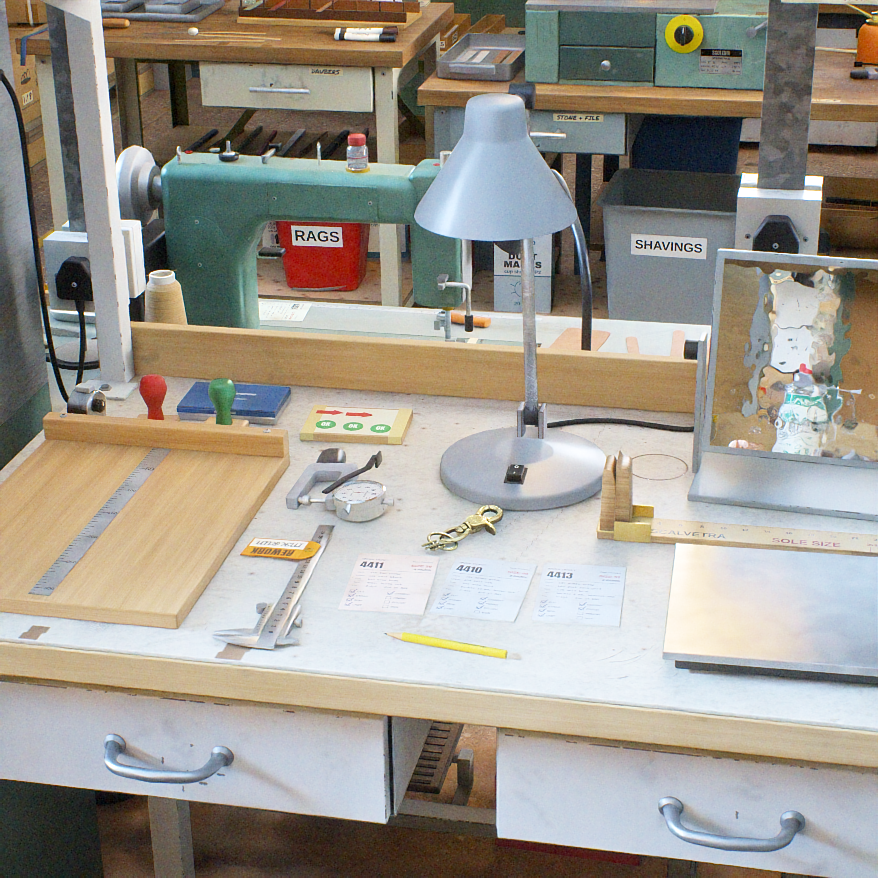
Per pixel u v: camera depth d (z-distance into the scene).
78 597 1.550
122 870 2.661
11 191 1.988
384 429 1.882
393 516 1.719
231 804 1.585
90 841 2.365
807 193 1.874
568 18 3.801
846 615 1.483
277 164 2.370
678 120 4.572
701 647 1.440
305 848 2.702
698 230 3.976
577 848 2.661
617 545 1.658
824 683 1.437
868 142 6.132
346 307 2.661
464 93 3.823
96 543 1.642
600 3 3.799
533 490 1.726
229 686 1.491
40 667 1.524
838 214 4.583
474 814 2.630
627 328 2.565
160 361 2.043
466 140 1.486
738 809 1.475
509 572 1.609
